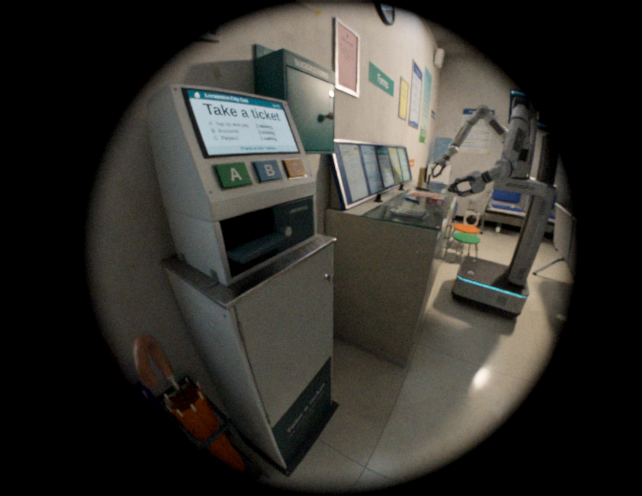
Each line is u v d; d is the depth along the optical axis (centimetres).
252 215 67.1
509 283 149.7
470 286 160.1
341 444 84.5
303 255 53.6
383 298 111.1
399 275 101.5
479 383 107.2
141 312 50.1
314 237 62.5
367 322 123.0
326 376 85.0
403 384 110.9
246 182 39.7
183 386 63.9
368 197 129.0
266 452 75.2
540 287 187.2
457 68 297.7
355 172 119.9
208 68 49.6
